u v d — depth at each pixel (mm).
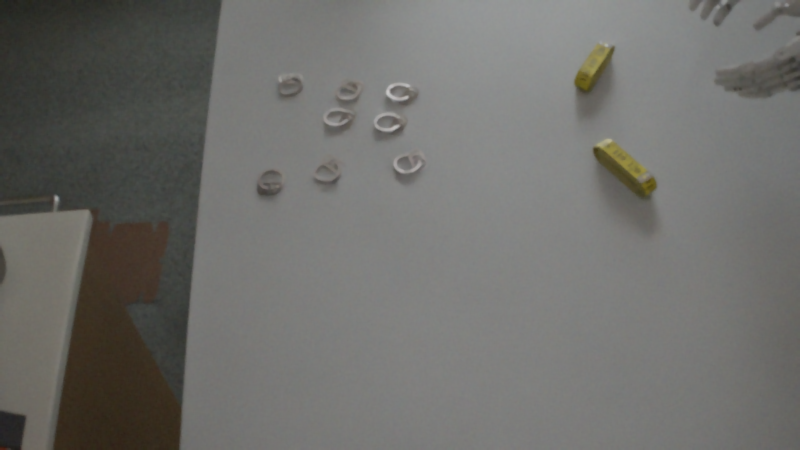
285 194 1116
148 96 2410
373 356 973
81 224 1214
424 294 1017
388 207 1095
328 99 1212
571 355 959
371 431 920
